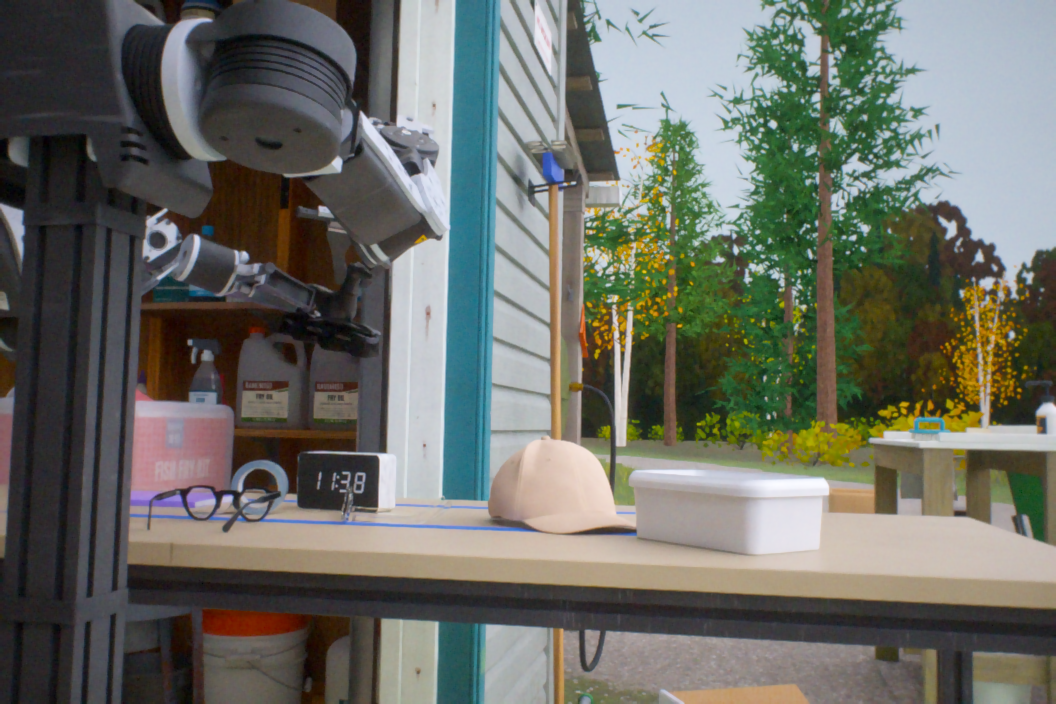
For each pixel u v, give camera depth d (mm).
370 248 920
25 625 716
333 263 1207
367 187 829
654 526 1233
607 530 1347
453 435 1970
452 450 1968
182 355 3176
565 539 1230
